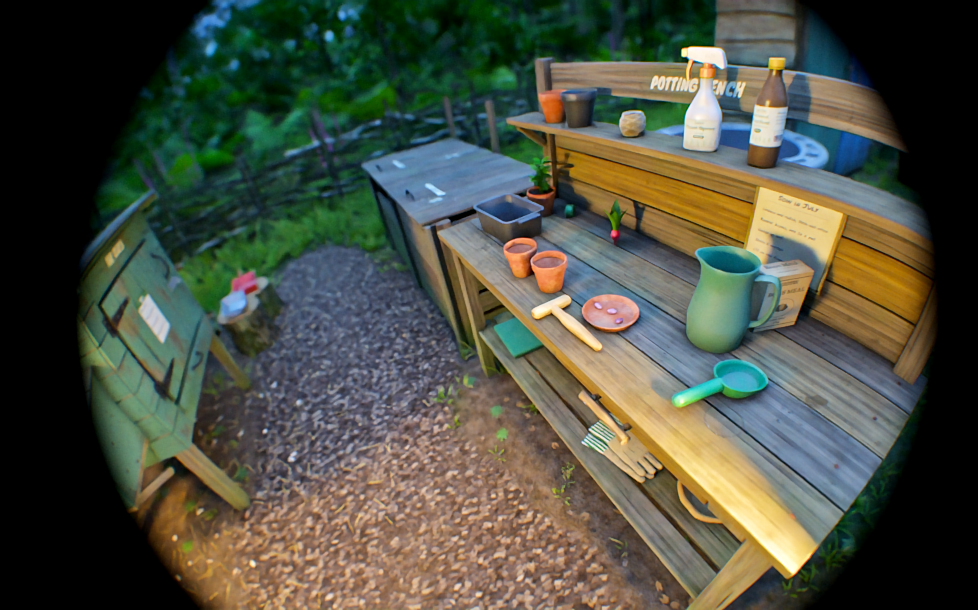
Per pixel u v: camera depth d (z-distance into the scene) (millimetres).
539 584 1209
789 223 816
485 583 1234
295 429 1907
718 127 797
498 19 7752
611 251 1235
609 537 1302
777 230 851
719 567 900
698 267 1093
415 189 2199
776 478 576
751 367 752
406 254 2961
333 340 2489
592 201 1466
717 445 645
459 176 2278
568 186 1569
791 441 622
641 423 708
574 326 918
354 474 1654
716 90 848
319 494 1589
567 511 1403
